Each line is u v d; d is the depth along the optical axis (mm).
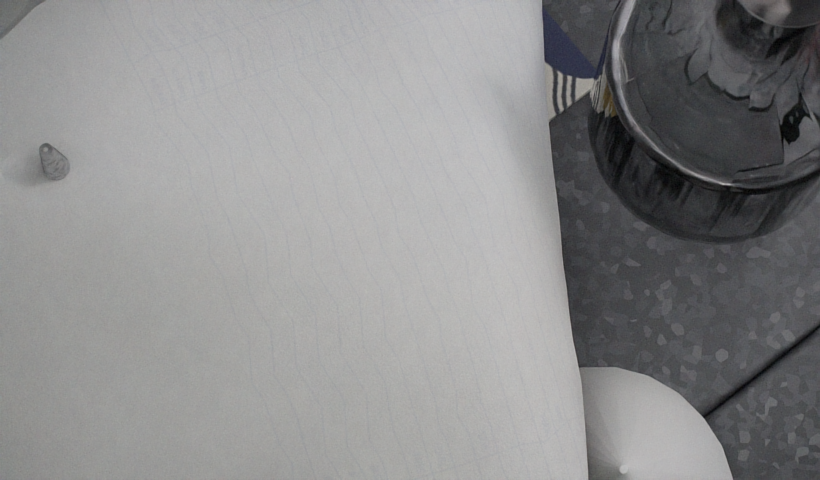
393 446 604
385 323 599
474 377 601
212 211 583
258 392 601
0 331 572
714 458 673
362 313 598
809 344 692
